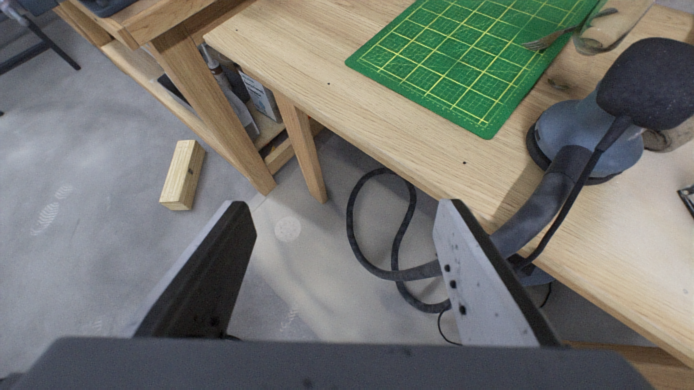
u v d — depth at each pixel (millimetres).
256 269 1187
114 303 1164
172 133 1583
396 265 1122
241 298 1136
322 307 1098
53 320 1151
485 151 403
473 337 74
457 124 428
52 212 1396
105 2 525
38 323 1149
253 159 1110
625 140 314
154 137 1579
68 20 1606
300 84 496
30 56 1704
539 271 749
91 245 1296
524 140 407
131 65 1567
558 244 335
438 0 578
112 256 1263
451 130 425
